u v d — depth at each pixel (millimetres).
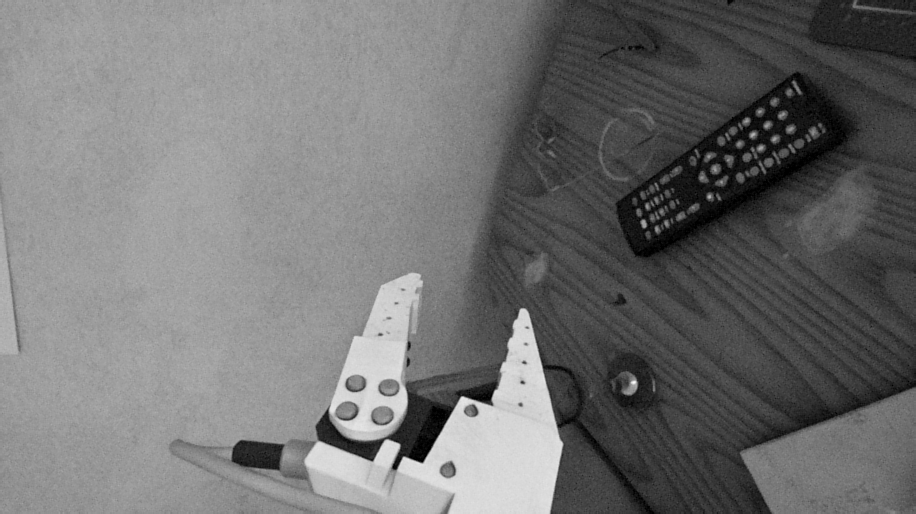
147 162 433
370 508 125
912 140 258
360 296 622
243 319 564
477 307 731
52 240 431
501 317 580
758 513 325
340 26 443
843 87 286
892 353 264
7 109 368
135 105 405
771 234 321
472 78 528
